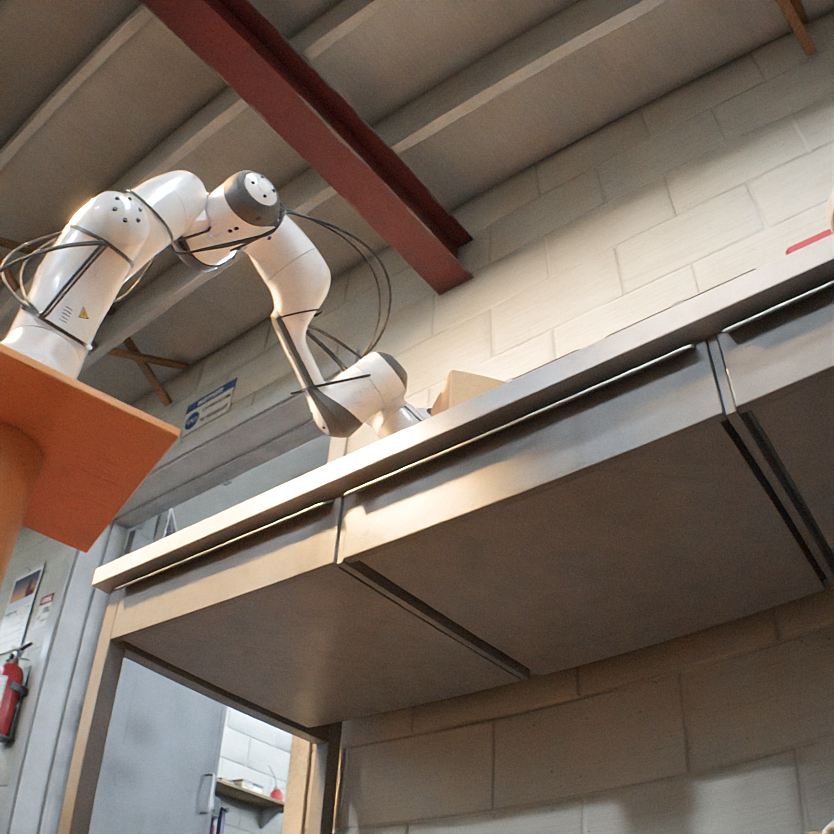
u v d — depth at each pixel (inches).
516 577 46.53
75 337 39.91
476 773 62.70
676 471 38.49
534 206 101.87
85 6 90.69
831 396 33.96
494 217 106.11
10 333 38.94
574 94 99.12
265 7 91.65
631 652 60.47
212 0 80.69
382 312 110.30
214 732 138.04
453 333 97.59
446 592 48.19
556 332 86.42
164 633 55.25
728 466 38.04
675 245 81.89
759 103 85.42
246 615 52.03
